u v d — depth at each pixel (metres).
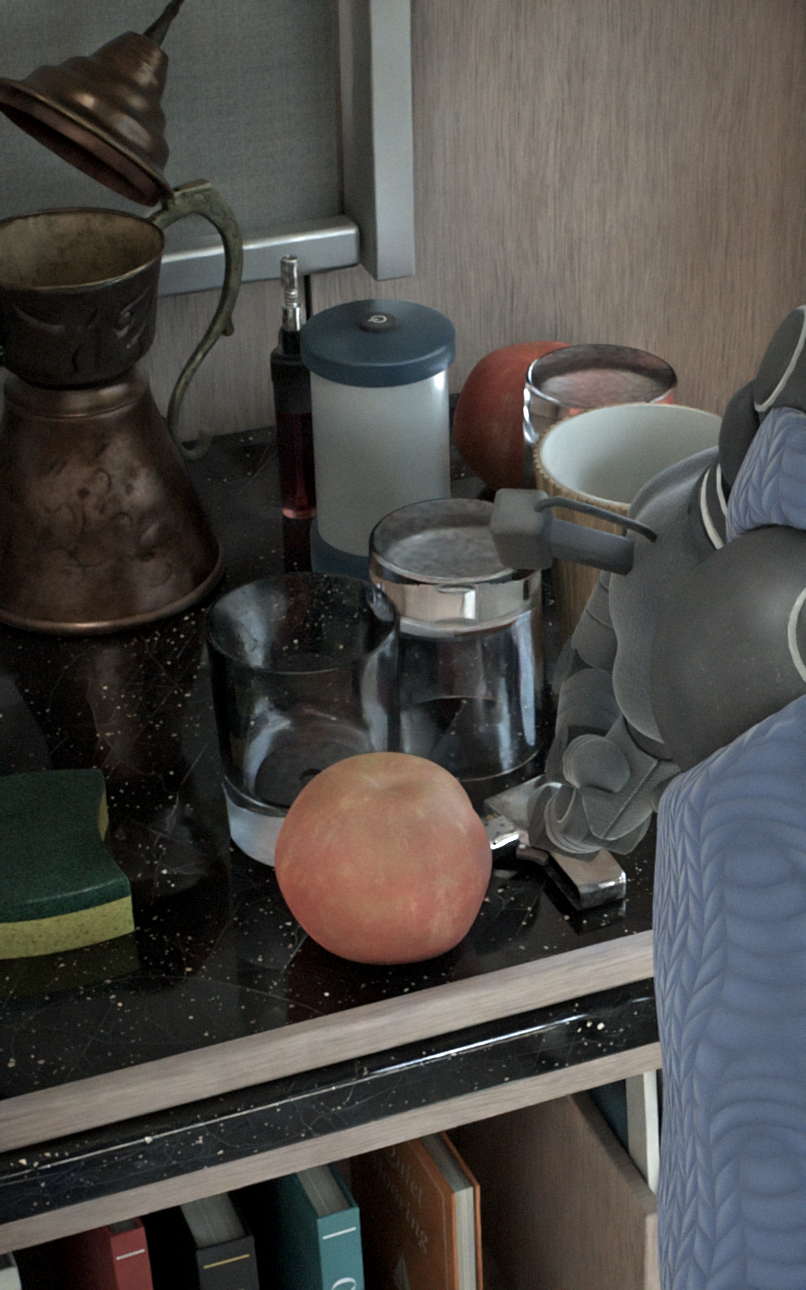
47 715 1.134
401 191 1.279
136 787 1.093
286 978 0.996
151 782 1.097
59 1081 0.939
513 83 1.331
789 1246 0.665
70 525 1.169
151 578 1.193
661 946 0.721
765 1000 0.688
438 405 1.190
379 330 1.172
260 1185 1.219
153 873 1.045
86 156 1.160
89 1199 0.927
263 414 1.371
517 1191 1.301
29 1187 0.910
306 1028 0.945
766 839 0.700
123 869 1.046
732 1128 0.680
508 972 0.979
